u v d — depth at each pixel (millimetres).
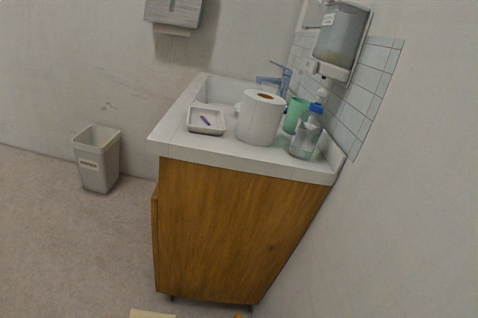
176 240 613
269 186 519
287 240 618
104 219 1130
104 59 1128
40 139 1364
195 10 931
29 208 999
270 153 518
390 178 337
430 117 268
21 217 930
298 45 983
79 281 789
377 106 398
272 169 491
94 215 1130
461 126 214
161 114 1306
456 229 197
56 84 1177
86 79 1178
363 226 378
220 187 518
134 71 1174
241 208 551
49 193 1143
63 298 697
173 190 522
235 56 1154
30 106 1235
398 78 345
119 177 1461
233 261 665
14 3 889
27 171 1222
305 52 873
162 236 605
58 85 1181
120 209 1227
